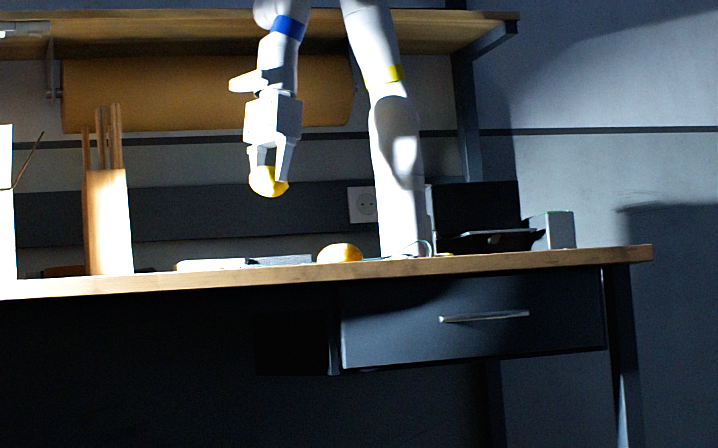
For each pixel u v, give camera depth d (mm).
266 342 2516
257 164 2169
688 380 3055
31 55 2608
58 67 2678
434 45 2835
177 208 2688
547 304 2192
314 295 2087
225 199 2722
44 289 1911
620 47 3105
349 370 2096
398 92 2398
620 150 3069
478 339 2145
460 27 2686
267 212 2747
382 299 2101
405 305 2112
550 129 3017
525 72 3015
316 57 2619
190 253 2719
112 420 2626
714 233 3126
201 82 2505
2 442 2551
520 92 3004
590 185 3032
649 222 3071
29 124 2645
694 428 3045
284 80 2150
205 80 2508
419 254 2301
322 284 2094
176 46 2651
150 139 2721
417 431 2827
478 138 2897
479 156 2893
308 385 2764
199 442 2677
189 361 2691
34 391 2584
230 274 2003
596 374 2979
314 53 2823
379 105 2327
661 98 3124
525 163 2986
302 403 2755
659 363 3035
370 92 2411
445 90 2945
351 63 2664
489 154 2960
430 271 2106
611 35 3102
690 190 3119
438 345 2122
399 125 2316
